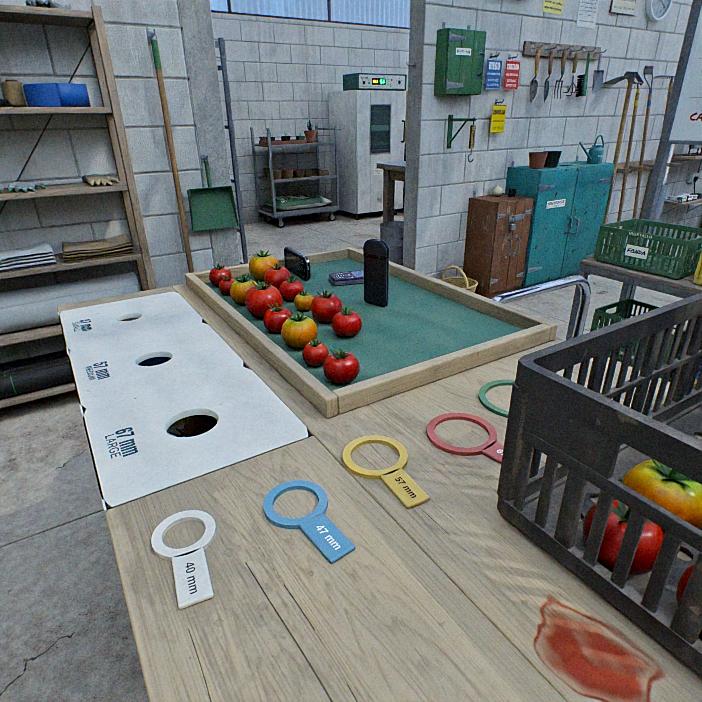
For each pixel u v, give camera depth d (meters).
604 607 0.396
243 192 6.179
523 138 3.571
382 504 0.504
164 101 2.240
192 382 0.740
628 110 4.077
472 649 0.366
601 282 3.963
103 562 1.530
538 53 3.253
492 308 0.946
